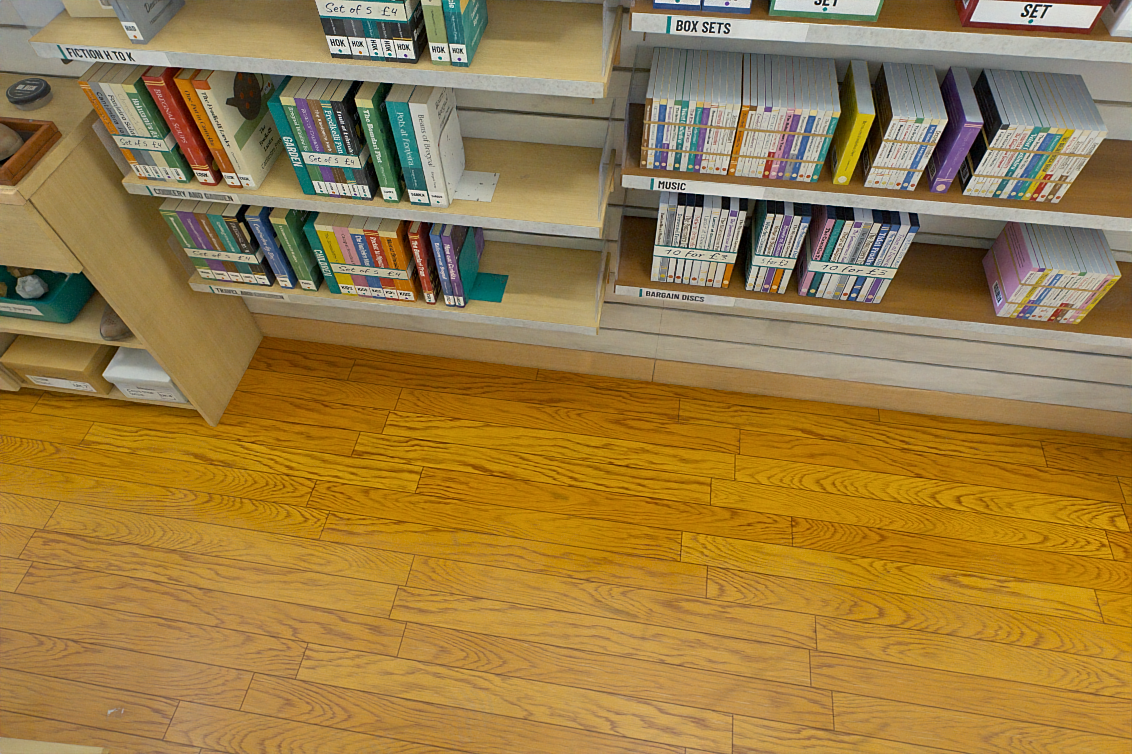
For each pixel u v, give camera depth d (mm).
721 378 1838
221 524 1682
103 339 1582
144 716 1436
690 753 1376
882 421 1814
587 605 1551
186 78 1106
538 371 1931
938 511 1665
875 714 1410
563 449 1784
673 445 1785
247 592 1583
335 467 1767
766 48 1121
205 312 1743
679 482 1723
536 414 1848
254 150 1246
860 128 1012
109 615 1559
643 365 1847
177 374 1665
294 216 1354
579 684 1455
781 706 1423
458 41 973
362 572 1605
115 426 1853
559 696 1442
